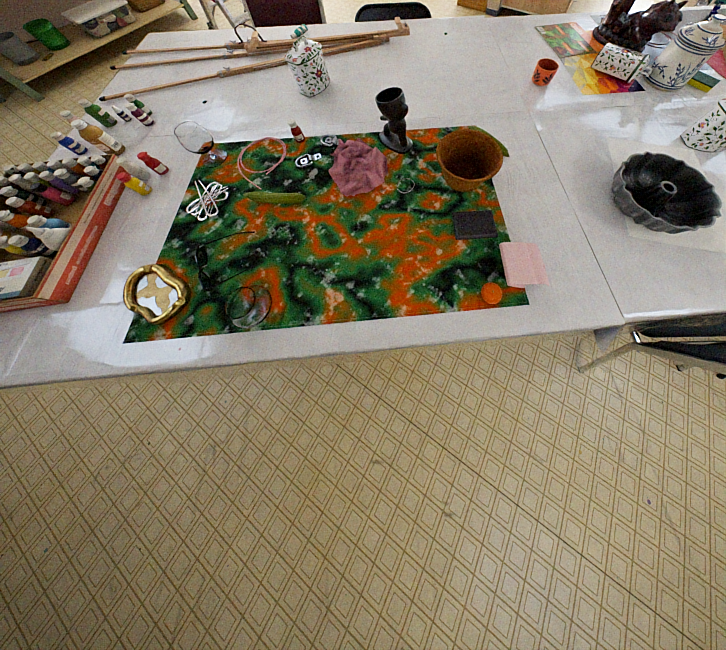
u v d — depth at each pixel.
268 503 1.028
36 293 0.666
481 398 1.191
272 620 0.888
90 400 1.198
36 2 2.421
